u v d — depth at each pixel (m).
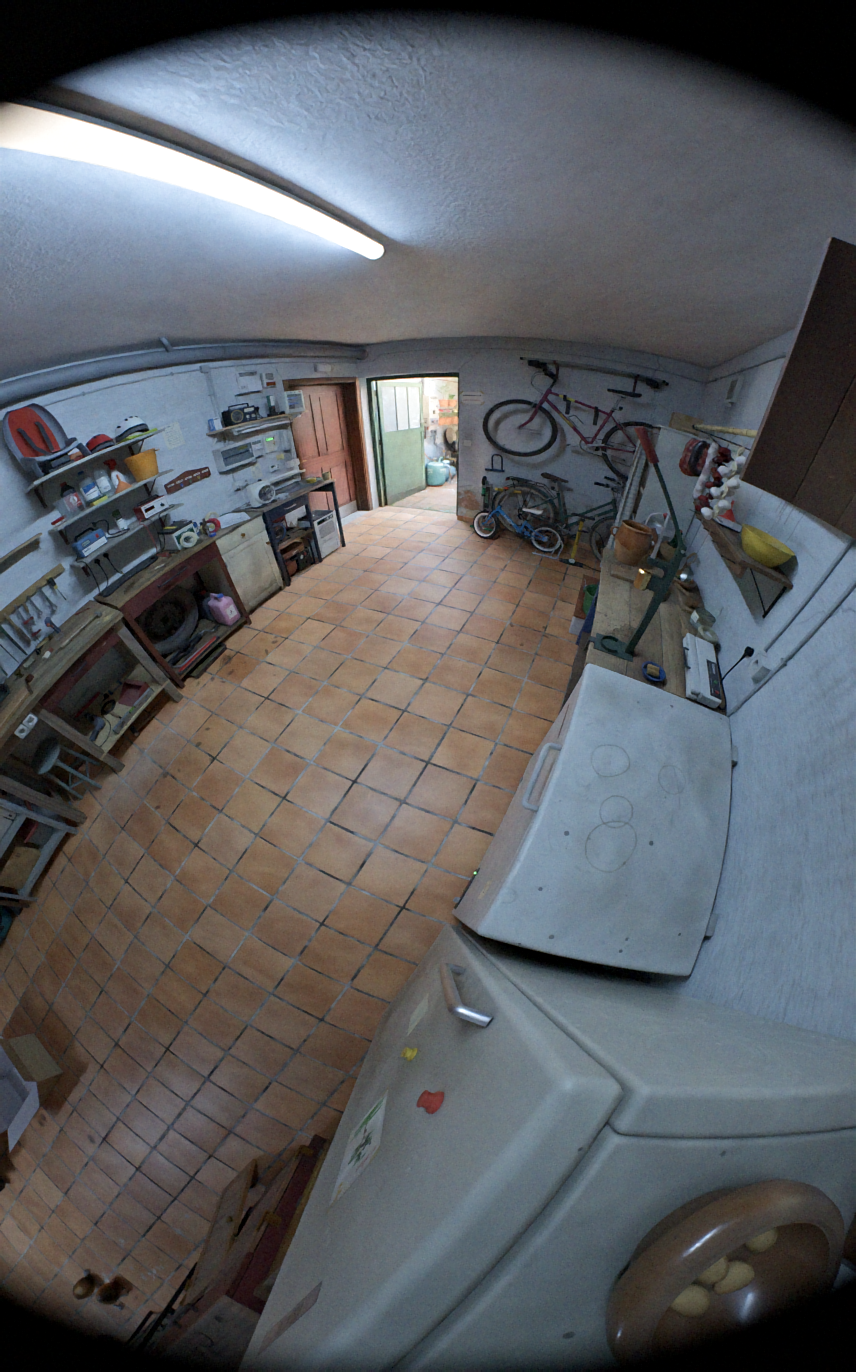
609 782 0.775
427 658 2.211
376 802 1.642
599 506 2.476
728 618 1.083
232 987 0.995
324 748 1.837
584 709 0.916
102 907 1.160
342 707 1.999
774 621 0.731
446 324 1.251
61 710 1.532
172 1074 0.584
